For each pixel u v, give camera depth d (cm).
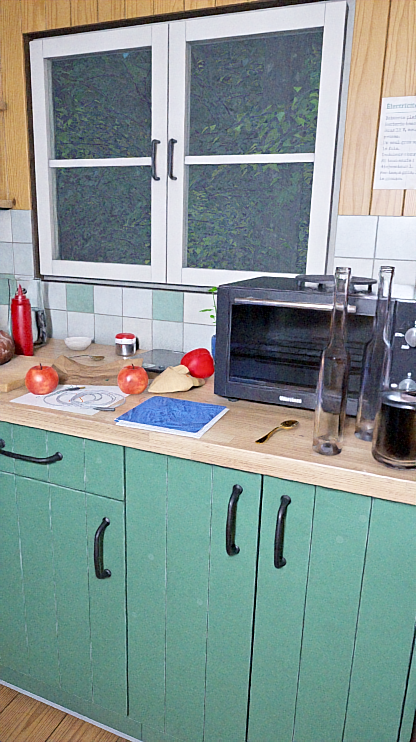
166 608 113.3
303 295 104.4
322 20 129.3
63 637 128.0
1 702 146.1
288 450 93.3
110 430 103.4
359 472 85.8
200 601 109.3
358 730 101.5
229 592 106.0
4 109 167.6
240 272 151.8
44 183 170.5
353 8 129.8
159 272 161.7
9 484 123.3
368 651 96.9
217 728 115.4
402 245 133.0
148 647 117.9
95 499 114.1
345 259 139.1
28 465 119.6
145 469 107.2
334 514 93.5
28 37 163.7
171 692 118.2
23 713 143.0
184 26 142.4
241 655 108.4
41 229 174.9
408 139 127.1
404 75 124.6
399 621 93.2
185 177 153.4
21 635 133.9
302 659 102.8
